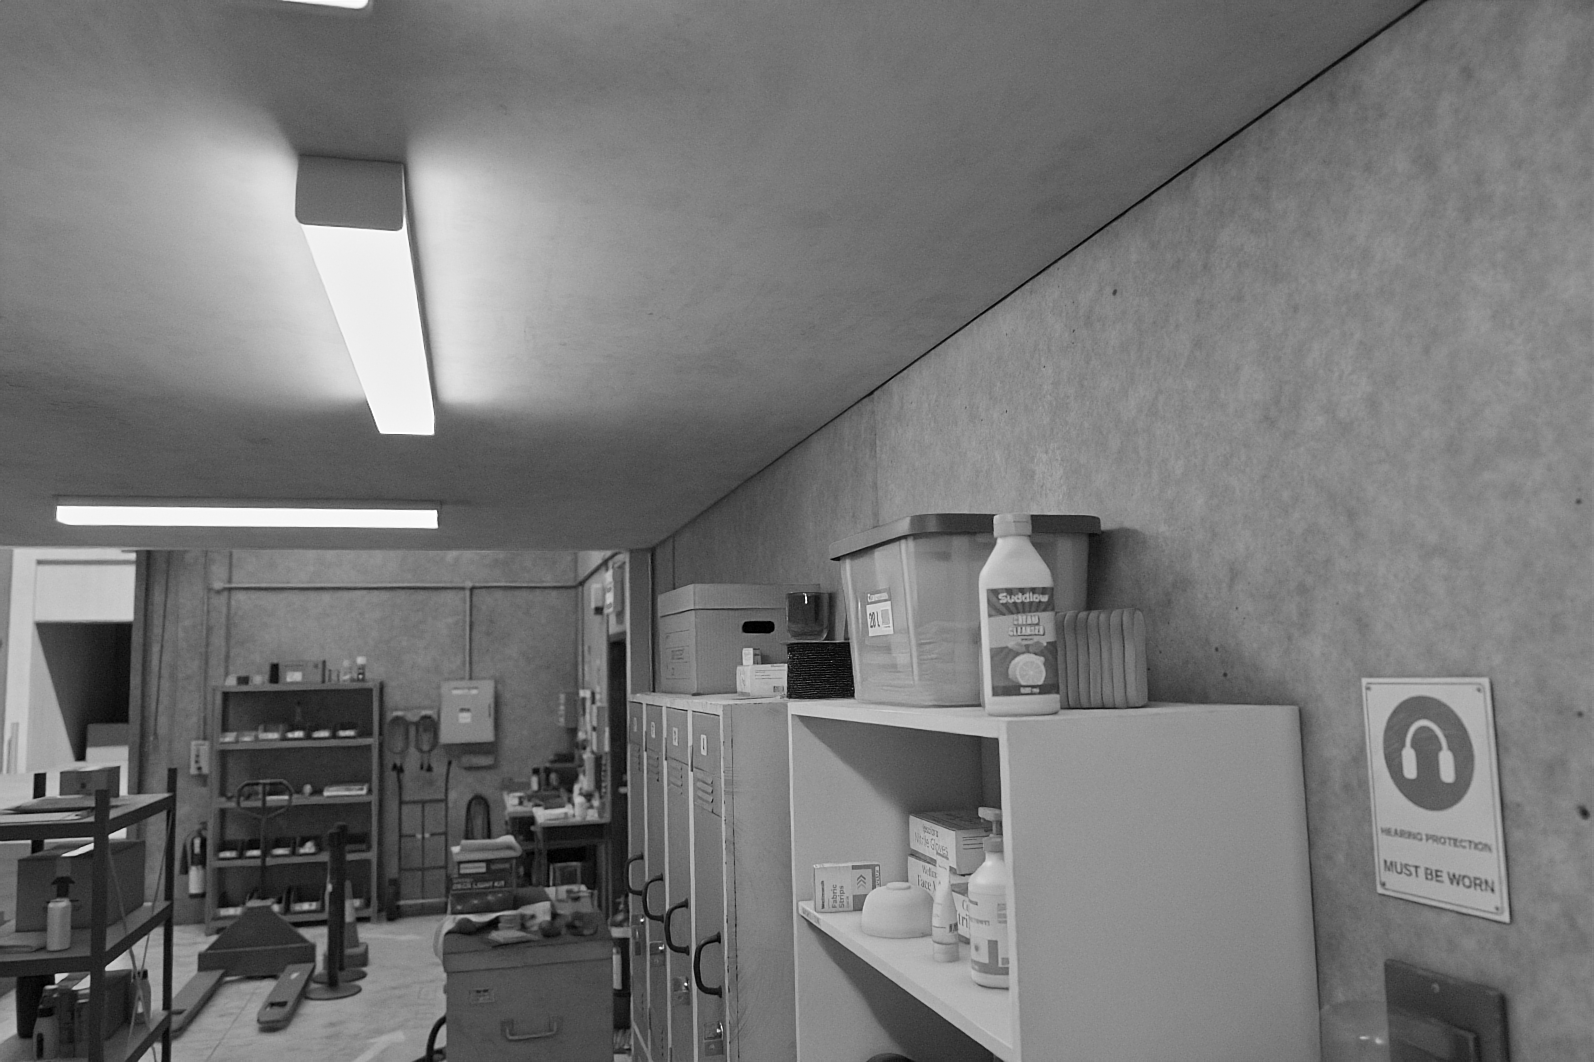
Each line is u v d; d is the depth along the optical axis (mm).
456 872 4666
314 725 8607
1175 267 1416
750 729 1883
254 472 3232
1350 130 1126
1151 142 1312
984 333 1952
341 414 2555
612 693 7179
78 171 1297
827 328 2013
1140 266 1491
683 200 1445
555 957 4021
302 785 8770
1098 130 1280
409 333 1710
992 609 1179
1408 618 1054
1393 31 1070
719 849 1890
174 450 2891
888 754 1875
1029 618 1177
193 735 8592
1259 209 1261
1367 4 1034
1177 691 1406
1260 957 1143
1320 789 1163
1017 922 1072
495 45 1071
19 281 1644
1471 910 974
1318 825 1165
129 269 1615
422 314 1867
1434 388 1026
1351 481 1126
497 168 1335
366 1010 6177
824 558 2834
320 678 8579
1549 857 906
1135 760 1129
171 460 3020
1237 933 1139
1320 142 1168
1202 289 1362
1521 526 937
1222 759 1158
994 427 1912
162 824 8455
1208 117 1253
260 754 8711
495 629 9335
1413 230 1049
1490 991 944
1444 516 1014
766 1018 1832
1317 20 1060
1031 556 1193
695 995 2087
